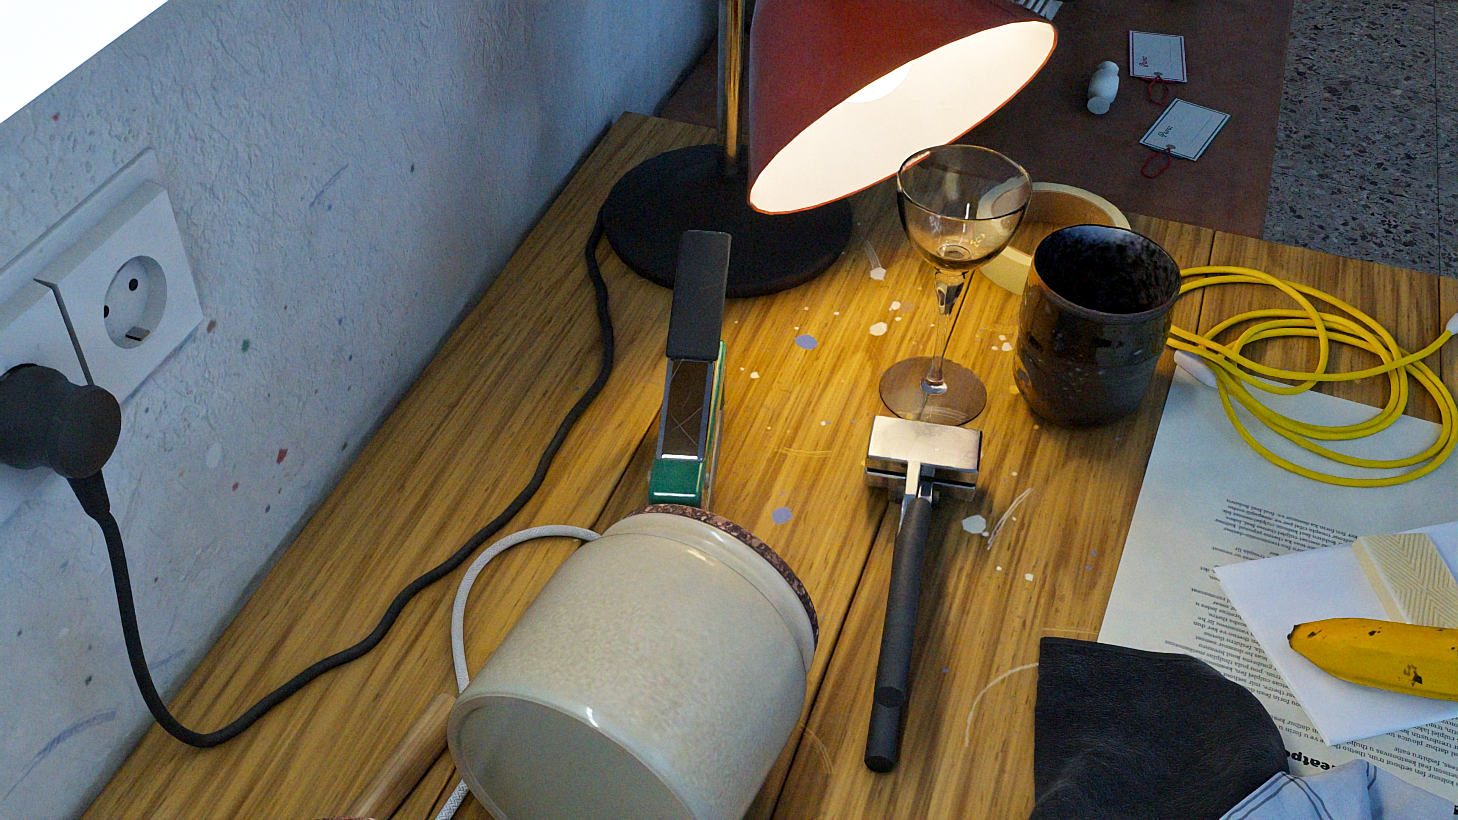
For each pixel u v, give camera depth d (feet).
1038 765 2.186
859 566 2.487
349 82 2.395
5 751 1.967
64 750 2.091
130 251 1.902
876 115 2.774
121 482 2.069
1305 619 2.400
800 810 2.135
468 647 2.345
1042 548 2.524
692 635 1.873
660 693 1.810
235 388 2.289
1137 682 2.299
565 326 2.946
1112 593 2.449
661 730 1.784
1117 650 2.345
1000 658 2.347
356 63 2.401
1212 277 3.076
